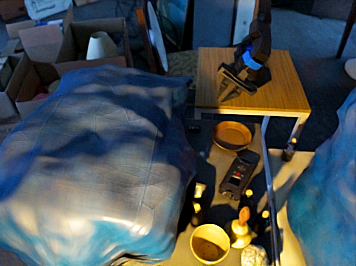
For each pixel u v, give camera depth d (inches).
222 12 102.11
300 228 27.85
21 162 24.82
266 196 33.12
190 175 27.78
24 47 77.36
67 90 32.94
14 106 68.97
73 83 34.15
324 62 105.72
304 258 28.11
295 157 38.65
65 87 34.52
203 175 35.36
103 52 58.54
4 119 73.23
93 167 24.16
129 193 23.55
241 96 44.34
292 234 30.86
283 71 49.10
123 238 22.56
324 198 24.91
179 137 30.66
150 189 23.69
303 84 95.59
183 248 28.95
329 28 127.74
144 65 105.23
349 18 95.24
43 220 21.52
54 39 77.41
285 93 44.72
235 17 106.56
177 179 25.02
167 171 24.84
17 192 21.92
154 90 34.48
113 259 23.97
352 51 112.80
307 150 74.81
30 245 22.52
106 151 25.97
